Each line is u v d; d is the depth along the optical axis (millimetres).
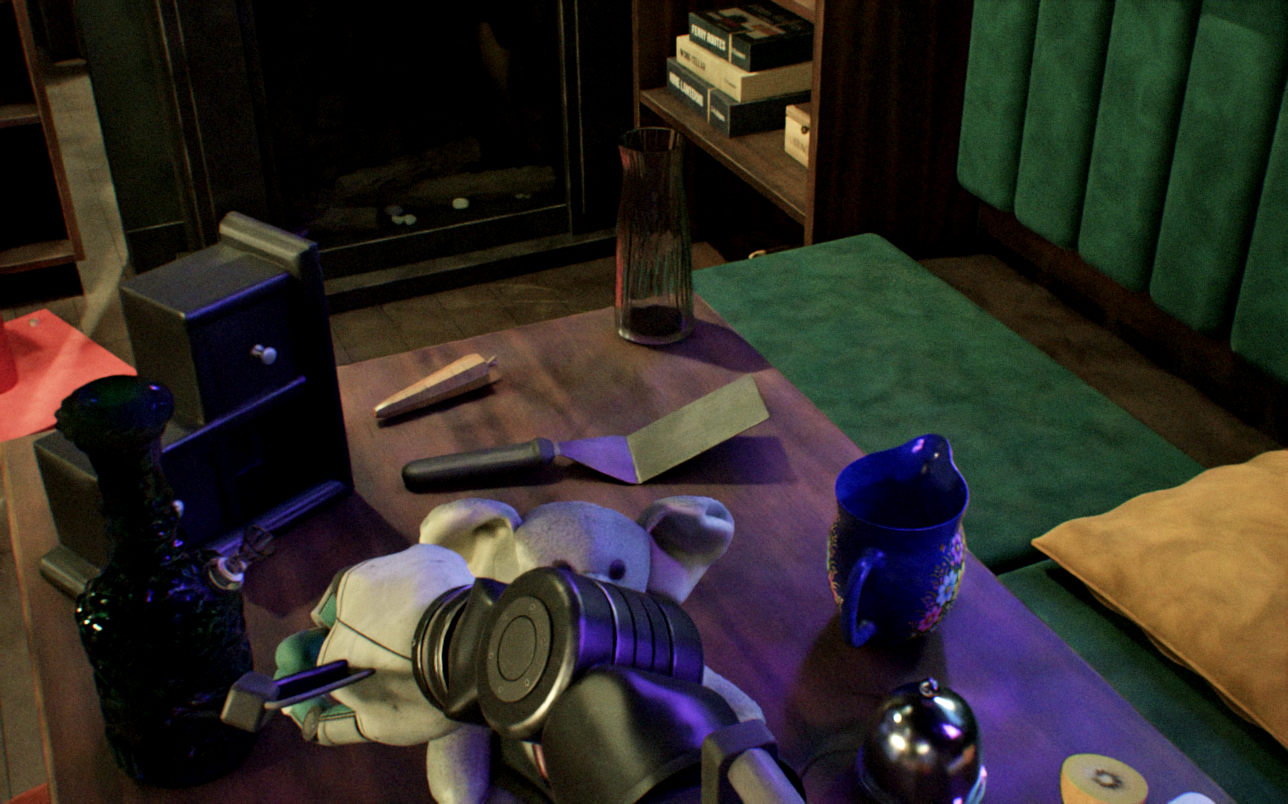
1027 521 1712
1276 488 1588
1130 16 1958
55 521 1173
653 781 499
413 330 3084
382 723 690
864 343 2073
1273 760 1390
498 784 923
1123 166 2035
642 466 1297
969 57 2304
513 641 586
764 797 445
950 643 1100
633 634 580
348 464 1259
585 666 562
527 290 3233
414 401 1373
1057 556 1591
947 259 2486
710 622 1123
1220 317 1945
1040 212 2225
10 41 3354
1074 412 1913
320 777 993
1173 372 2153
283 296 1171
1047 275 2372
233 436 1252
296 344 1199
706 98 2795
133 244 3249
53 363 2957
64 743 1023
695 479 1286
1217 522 1543
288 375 1202
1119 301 2226
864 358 2038
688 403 1393
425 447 1334
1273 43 1759
